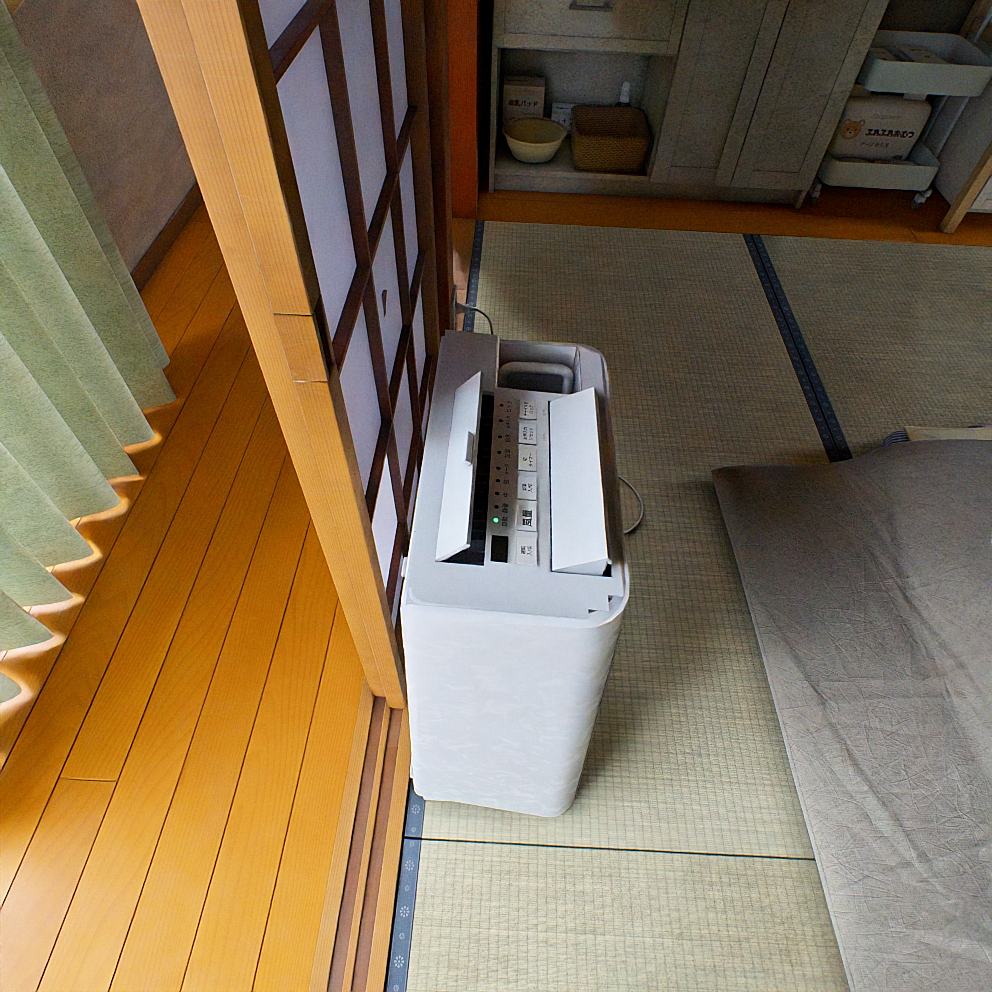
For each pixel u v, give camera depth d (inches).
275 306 17.88
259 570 50.45
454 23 67.96
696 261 80.55
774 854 38.99
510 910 36.79
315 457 23.07
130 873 37.33
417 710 27.74
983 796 37.94
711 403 64.16
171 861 37.78
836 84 76.80
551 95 93.69
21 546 42.42
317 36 20.73
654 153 84.78
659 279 77.77
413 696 26.56
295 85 18.92
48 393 47.28
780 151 83.32
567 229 84.50
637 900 37.28
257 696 44.14
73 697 43.71
